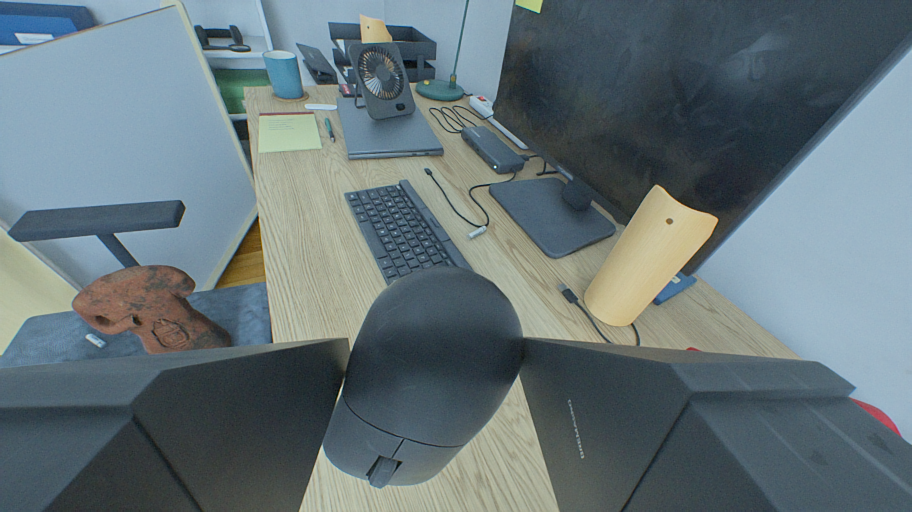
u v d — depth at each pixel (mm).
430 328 101
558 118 562
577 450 76
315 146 714
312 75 1109
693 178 393
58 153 715
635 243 379
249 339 662
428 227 554
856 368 446
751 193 346
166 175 1020
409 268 480
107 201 830
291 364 77
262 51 1387
